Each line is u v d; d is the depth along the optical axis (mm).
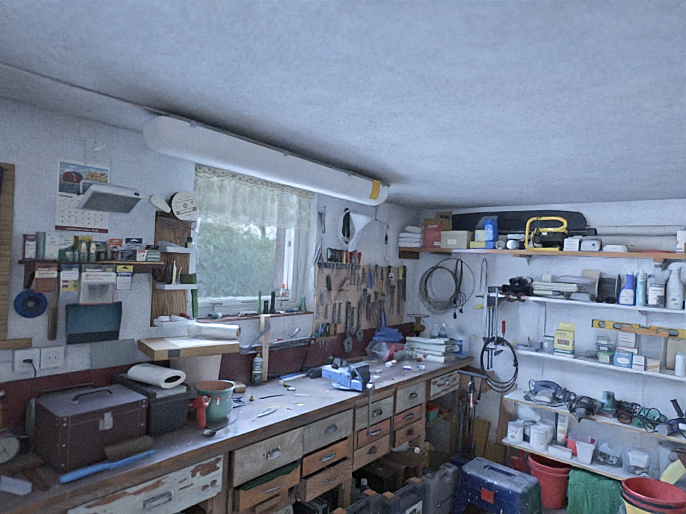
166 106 1672
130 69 1344
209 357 2102
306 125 1821
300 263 3032
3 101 1676
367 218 3087
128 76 1399
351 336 3317
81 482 1405
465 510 2915
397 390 2790
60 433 1442
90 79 1439
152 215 2135
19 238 1731
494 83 1228
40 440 1550
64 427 1447
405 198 3405
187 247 2199
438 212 3773
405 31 981
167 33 1096
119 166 2009
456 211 3782
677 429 2536
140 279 2102
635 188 2523
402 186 2951
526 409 3353
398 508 2478
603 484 2705
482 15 887
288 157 2118
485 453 3375
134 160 2060
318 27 999
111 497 1465
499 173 2389
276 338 2774
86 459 1508
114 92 1549
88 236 1870
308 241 3051
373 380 2769
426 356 3411
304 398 2350
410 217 3933
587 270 3090
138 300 2099
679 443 2752
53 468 1466
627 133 1562
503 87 1250
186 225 2160
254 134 1999
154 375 1813
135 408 1631
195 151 1773
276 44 1107
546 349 3139
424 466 3479
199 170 2344
